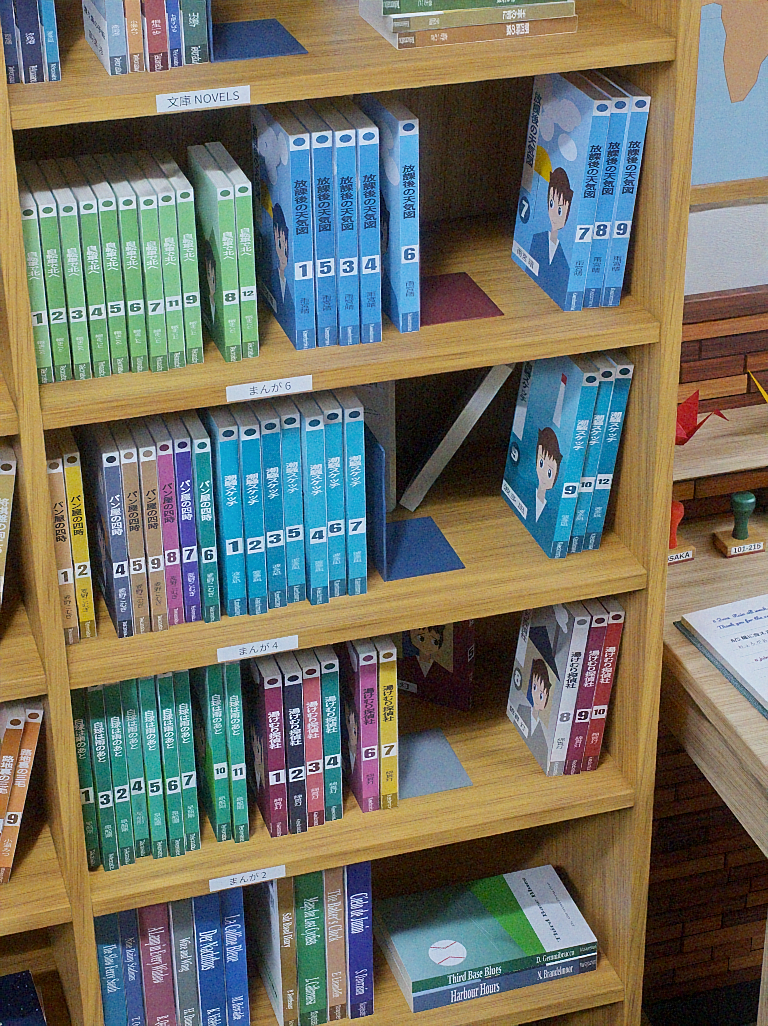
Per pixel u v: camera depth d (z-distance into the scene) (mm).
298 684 1824
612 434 1818
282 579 1777
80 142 1804
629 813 1976
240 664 1910
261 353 1677
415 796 1947
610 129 1677
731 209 2064
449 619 1796
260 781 1903
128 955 1913
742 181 2036
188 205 1597
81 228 1579
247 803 1942
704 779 2395
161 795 1839
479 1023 2029
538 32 1615
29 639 1750
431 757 2000
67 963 1954
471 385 1982
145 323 1639
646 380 1772
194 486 1714
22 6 1494
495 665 2145
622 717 1954
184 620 1774
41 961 2110
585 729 1952
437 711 2072
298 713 1839
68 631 1734
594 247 1723
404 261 1679
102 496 1704
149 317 1623
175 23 1539
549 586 1816
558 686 1933
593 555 1863
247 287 1640
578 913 2107
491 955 2052
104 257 1597
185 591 1755
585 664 1917
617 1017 2102
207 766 1879
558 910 2111
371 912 1974
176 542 1730
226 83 1518
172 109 1512
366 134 1607
